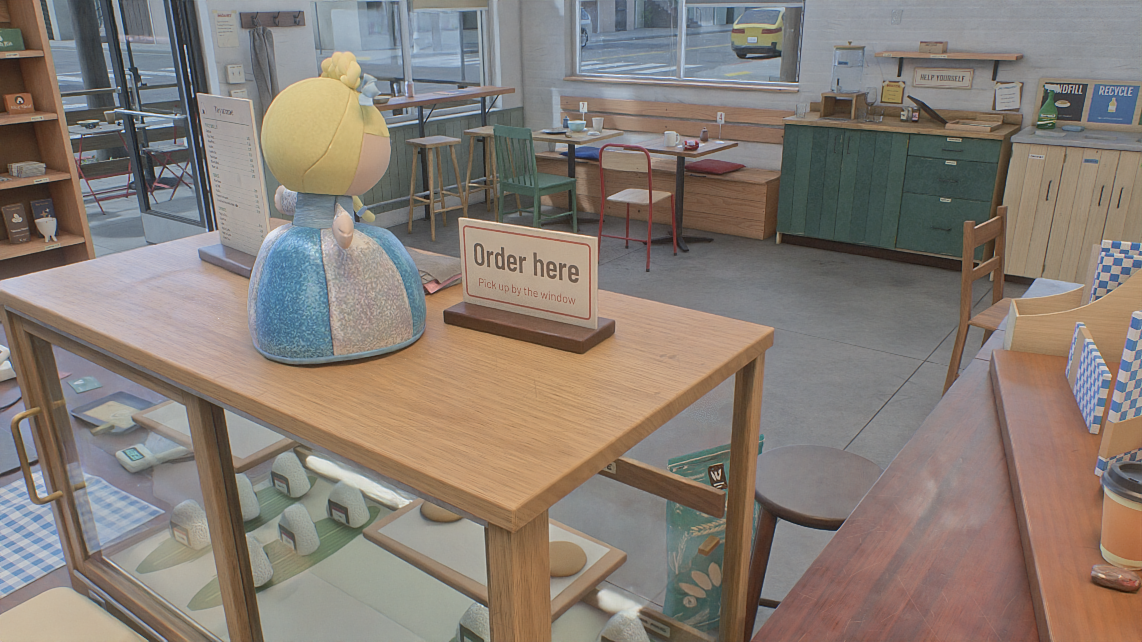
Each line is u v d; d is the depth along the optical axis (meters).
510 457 0.669
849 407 3.863
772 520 1.796
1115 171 4.920
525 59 7.910
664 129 7.215
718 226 6.721
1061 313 1.599
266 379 0.814
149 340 0.912
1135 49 5.144
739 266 5.898
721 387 4.079
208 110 1.130
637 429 0.722
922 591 1.038
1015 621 0.986
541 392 0.778
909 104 6.007
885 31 5.962
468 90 7.261
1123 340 1.576
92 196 8.360
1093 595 0.966
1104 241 1.592
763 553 1.819
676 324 0.935
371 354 0.845
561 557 0.895
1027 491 1.168
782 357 4.406
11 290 1.080
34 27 4.458
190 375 0.838
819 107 6.375
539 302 0.908
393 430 0.713
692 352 0.860
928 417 1.463
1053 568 1.012
